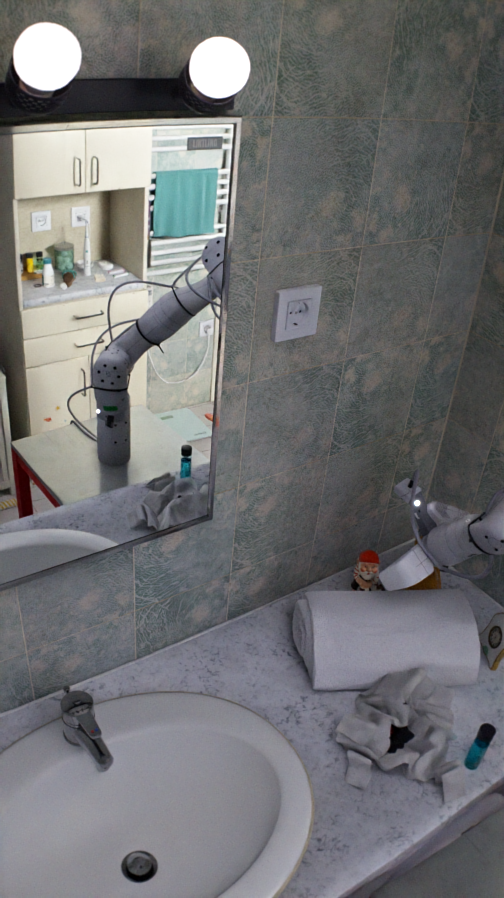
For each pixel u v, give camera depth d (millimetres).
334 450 1387
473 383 1475
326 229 1106
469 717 1292
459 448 1552
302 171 1025
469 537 1172
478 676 1379
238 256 1037
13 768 1114
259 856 1033
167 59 828
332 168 1053
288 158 1000
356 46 966
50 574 1081
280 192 1022
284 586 1518
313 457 1361
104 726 1206
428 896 1065
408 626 1321
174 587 1315
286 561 1477
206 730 1228
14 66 680
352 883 1007
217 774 1232
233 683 1326
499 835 1164
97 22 758
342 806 1122
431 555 1257
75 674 1278
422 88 1072
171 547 1258
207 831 1186
